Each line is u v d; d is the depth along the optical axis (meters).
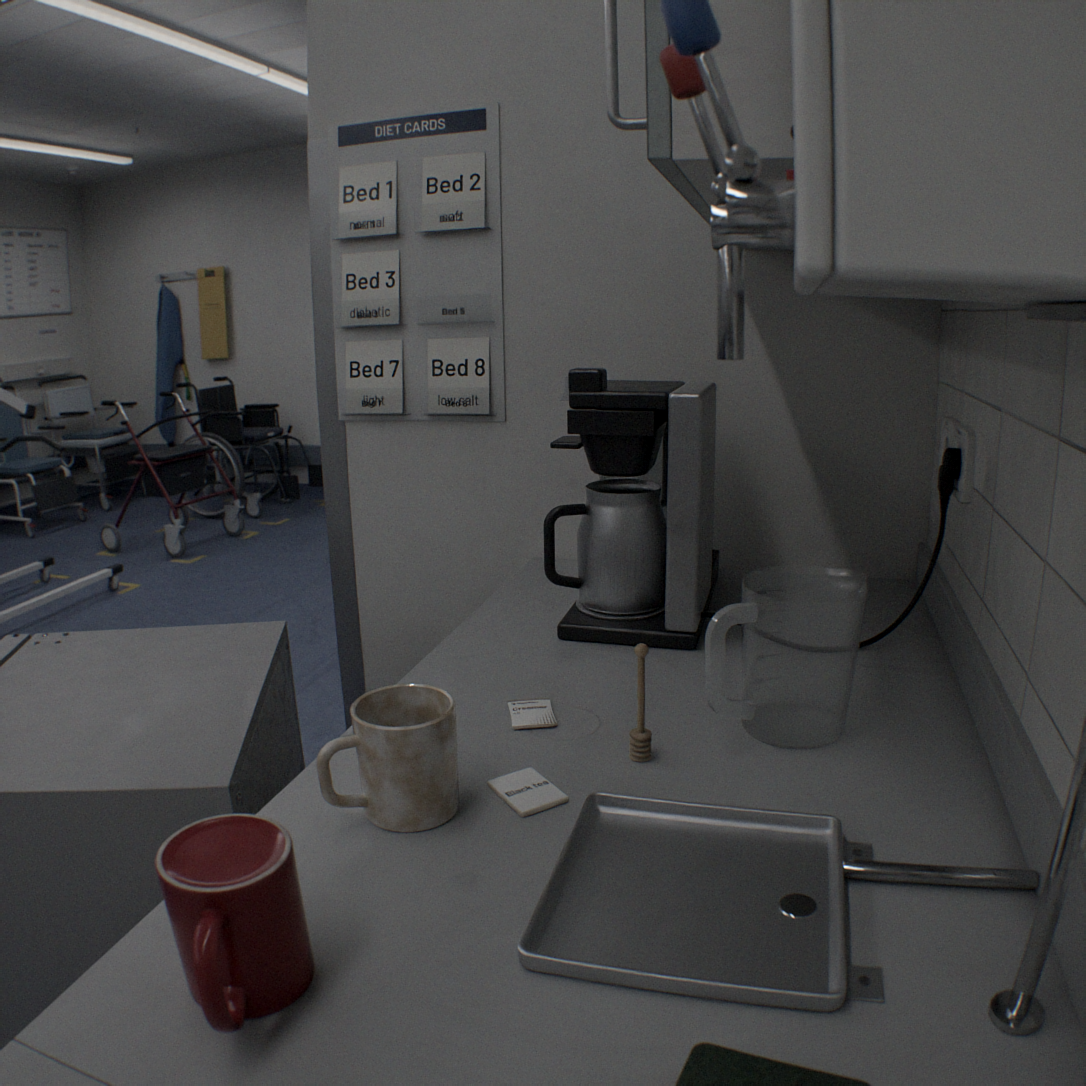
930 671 0.913
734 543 1.304
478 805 0.686
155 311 6.354
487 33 1.206
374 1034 0.442
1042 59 0.270
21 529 5.547
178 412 6.519
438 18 1.219
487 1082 0.410
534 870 0.599
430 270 1.325
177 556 4.748
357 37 1.260
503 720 0.836
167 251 6.193
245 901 0.430
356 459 1.449
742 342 0.463
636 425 0.955
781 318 1.201
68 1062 0.399
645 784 0.713
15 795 0.757
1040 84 0.273
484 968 0.499
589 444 1.004
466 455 1.391
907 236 0.303
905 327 1.154
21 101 3.734
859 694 0.866
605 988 0.480
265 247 5.953
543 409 1.336
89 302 6.522
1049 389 0.628
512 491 1.384
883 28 0.285
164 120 4.581
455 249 1.305
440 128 1.261
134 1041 0.421
